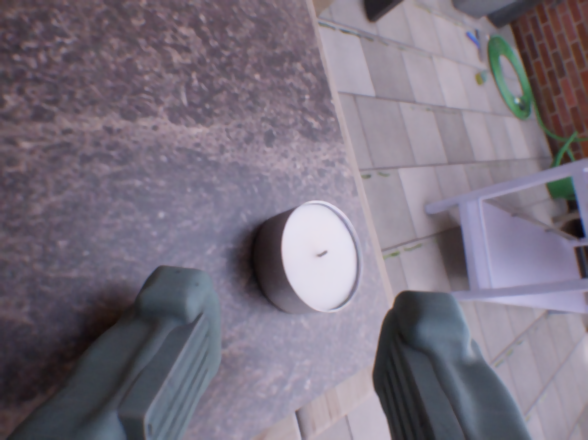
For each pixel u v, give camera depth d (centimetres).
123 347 8.1
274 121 15.7
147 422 6.6
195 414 11.0
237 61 15.1
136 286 10.8
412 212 156.9
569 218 258.4
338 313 15.5
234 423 11.7
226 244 12.9
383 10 163.7
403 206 153.8
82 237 10.2
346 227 14.6
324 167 17.0
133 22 12.6
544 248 191.9
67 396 7.0
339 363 14.9
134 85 12.2
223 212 13.2
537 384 193.0
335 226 14.3
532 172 262.6
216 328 9.7
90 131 11.0
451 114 202.0
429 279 153.5
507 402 7.5
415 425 7.2
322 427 14.0
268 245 12.8
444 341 8.5
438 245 163.8
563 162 296.6
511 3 266.7
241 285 12.9
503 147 238.8
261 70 15.9
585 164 121.6
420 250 154.2
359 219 17.7
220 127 13.9
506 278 156.4
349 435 109.6
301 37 18.0
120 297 10.5
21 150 9.8
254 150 14.7
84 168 10.6
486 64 254.0
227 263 12.8
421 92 186.2
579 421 215.6
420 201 162.7
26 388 8.8
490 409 7.4
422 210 162.1
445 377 7.8
